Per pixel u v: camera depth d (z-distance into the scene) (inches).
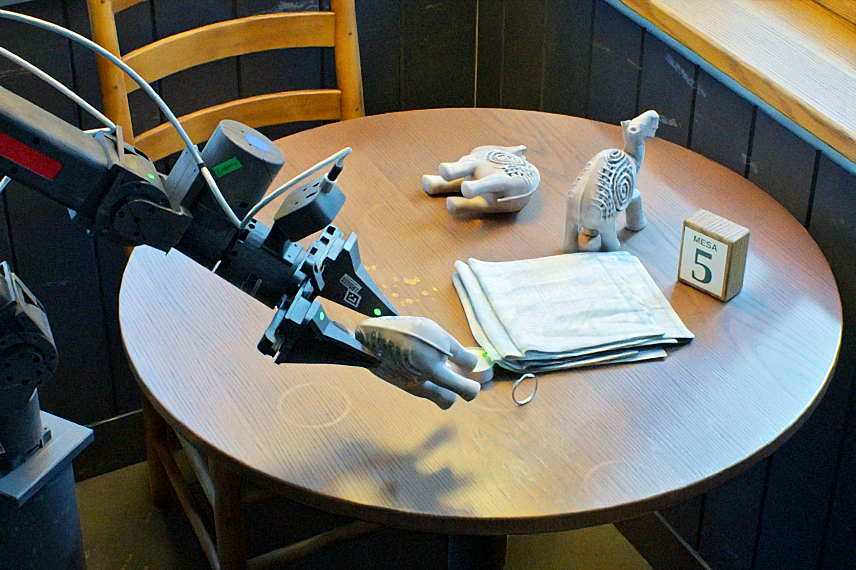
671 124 81.53
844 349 73.71
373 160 73.97
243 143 52.95
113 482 100.86
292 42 88.26
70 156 50.68
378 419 58.99
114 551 95.93
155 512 98.67
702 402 59.87
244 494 81.18
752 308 64.71
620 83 84.80
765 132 74.77
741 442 58.04
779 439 58.54
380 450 57.60
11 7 83.52
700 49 76.04
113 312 95.91
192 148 52.08
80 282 93.81
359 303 56.62
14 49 84.75
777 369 61.50
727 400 59.97
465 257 67.58
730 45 74.72
